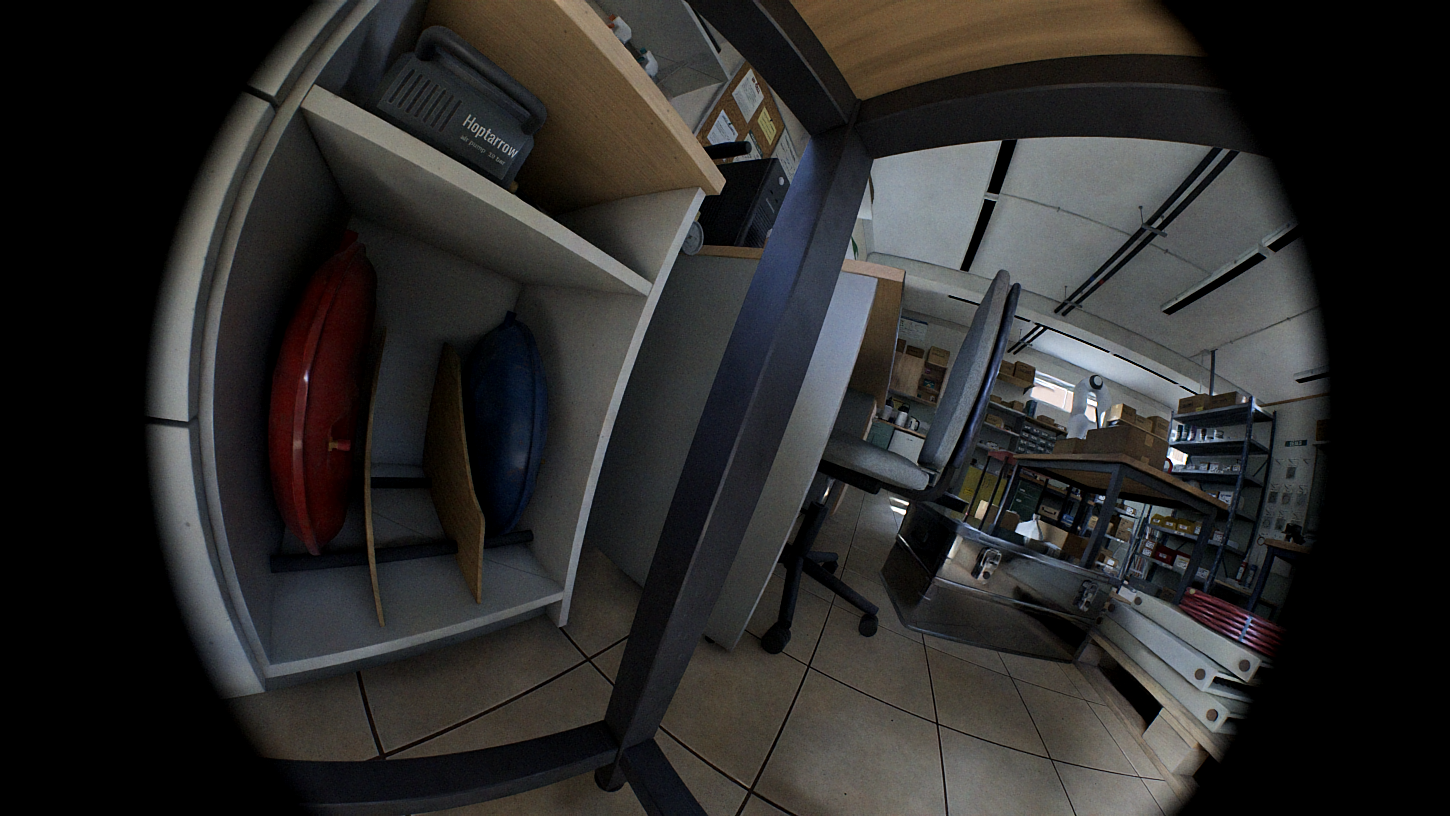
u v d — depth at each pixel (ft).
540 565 1.351
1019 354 11.843
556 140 0.968
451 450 1.135
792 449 1.552
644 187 1.275
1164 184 2.085
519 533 1.353
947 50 0.278
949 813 0.596
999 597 2.082
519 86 0.448
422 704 0.542
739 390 0.526
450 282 1.404
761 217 2.045
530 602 1.088
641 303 1.210
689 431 1.839
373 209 0.685
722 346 1.808
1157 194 2.367
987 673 1.692
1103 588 1.768
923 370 14.038
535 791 0.489
